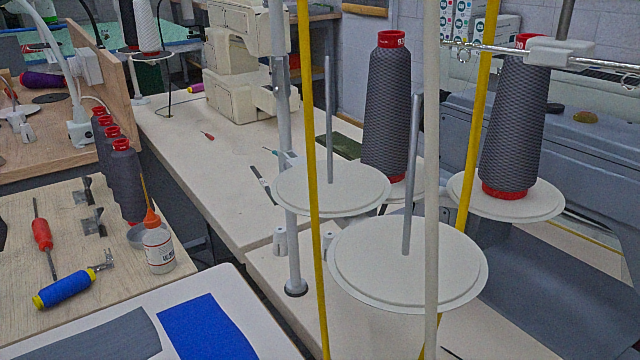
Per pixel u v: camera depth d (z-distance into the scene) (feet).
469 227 2.319
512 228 2.595
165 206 7.910
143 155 9.930
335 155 3.641
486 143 1.554
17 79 5.727
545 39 0.795
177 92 5.419
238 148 3.836
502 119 1.465
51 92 5.127
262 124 4.338
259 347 1.855
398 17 7.829
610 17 5.017
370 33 8.349
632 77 4.761
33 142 3.766
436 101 0.764
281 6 1.603
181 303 2.099
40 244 2.548
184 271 2.388
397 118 1.580
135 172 2.650
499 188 1.547
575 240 2.515
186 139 4.059
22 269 2.450
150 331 1.950
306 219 2.802
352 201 1.398
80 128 3.609
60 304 2.194
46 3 10.221
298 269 2.157
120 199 2.706
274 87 1.732
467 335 1.937
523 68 1.372
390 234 1.233
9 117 4.118
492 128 1.511
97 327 1.982
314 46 10.393
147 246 2.286
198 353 1.835
